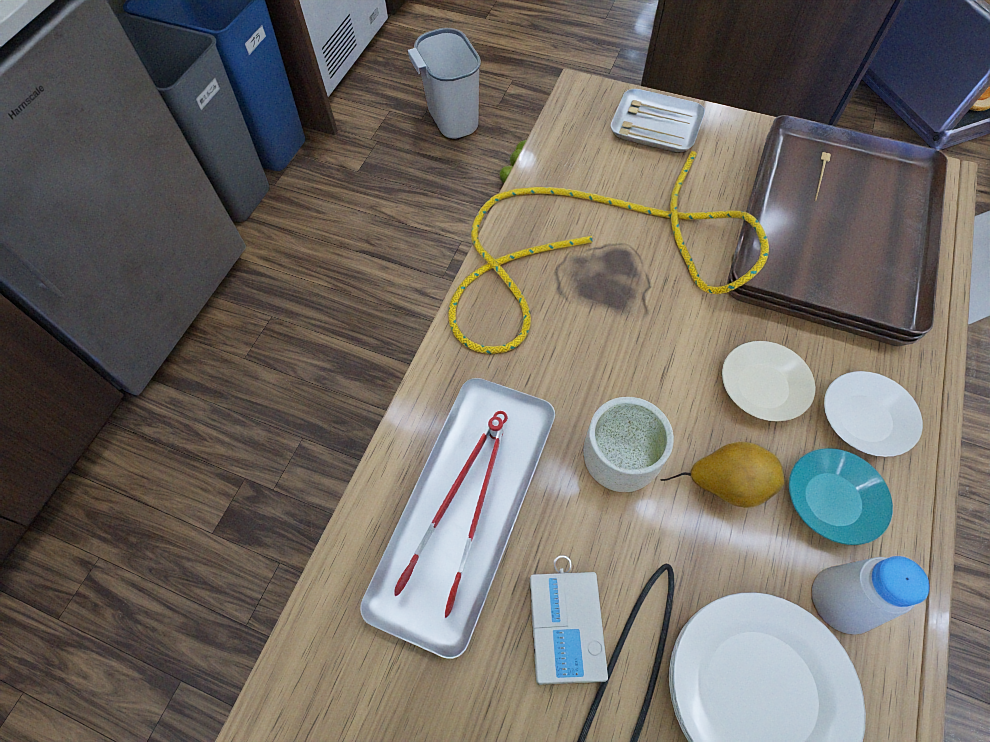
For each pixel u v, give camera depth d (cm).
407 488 67.7
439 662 59.6
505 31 246.8
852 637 59.5
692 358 74.0
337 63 225.4
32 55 116.5
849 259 77.0
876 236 78.6
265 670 59.7
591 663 57.1
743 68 185.0
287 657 60.2
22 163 121.1
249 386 176.2
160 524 158.5
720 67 187.3
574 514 65.8
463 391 71.7
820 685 55.6
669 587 61.4
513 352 75.2
